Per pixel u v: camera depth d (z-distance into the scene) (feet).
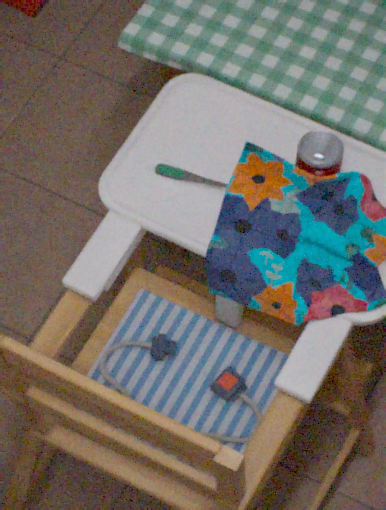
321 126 6.359
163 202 6.187
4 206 9.068
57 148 9.312
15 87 9.591
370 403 8.318
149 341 6.434
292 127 6.411
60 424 6.288
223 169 6.286
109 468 6.174
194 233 6.107
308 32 6.710
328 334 5.821
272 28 6.722
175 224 6.132
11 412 8.289
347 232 6.032
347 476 8.069
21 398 5.734
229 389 6.230
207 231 6.112
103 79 9.623
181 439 4.978
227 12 6.777
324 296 5.875
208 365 6.368
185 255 8.831
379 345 8.527
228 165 6.298
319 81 6.548
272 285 5.915
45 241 8.926
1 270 8.812
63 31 9.859
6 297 8.708
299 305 5.835
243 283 5.987
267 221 6.101
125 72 9.655
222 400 6.274
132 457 5.677
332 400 7.206
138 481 6.142
